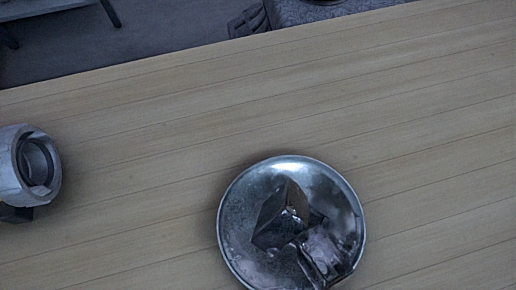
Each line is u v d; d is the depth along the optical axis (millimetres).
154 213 396
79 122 450
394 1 844
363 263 371
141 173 418
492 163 423
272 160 397
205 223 391
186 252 377
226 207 377
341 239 372
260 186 398
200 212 397
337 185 390
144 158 427
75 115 454
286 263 367
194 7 1748
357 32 519
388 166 422
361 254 347
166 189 409
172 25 1693
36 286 361
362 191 408
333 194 392
